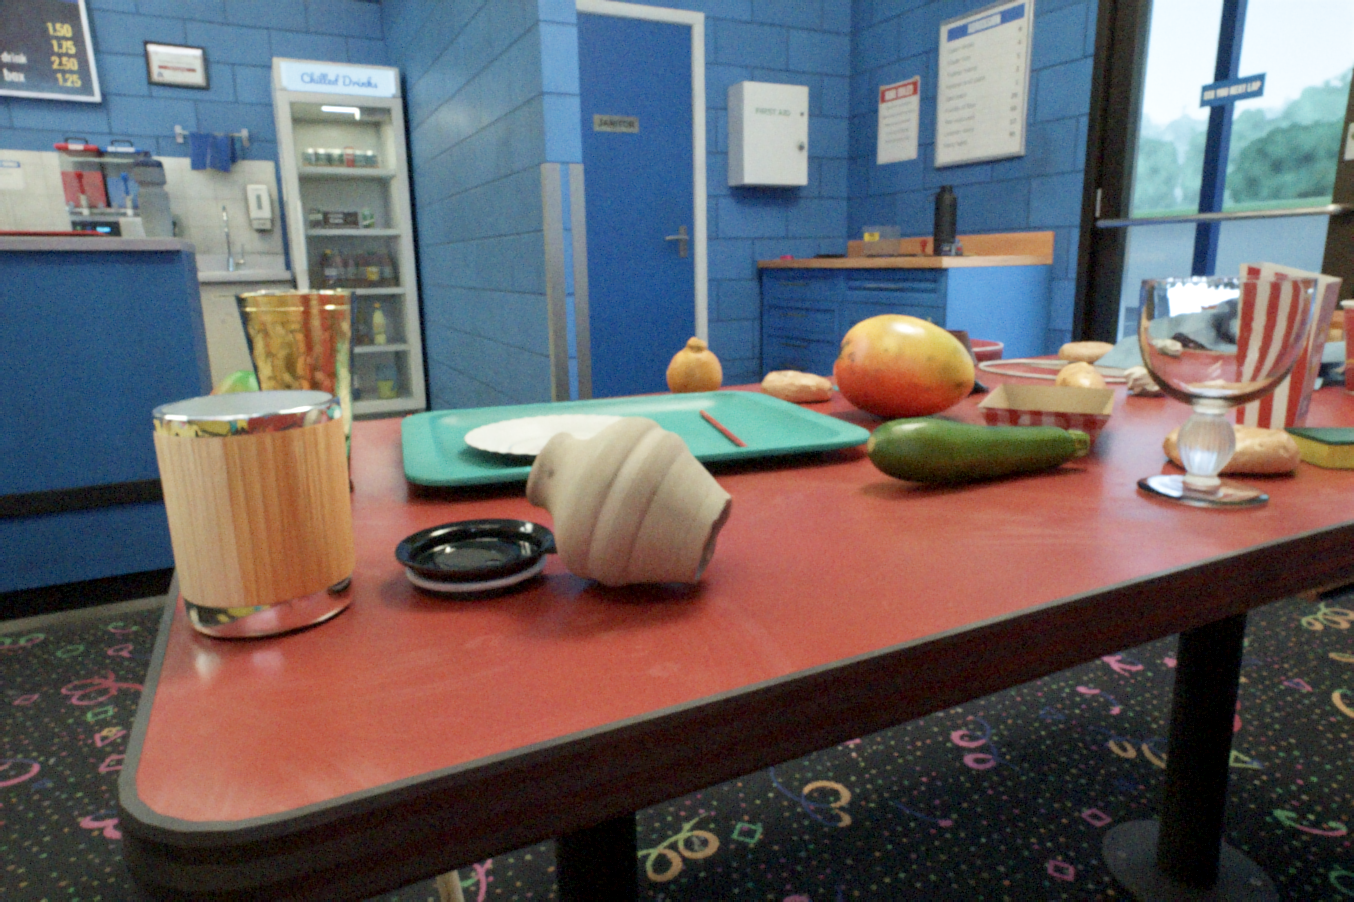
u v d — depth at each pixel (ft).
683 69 12.785
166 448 1.266
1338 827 4.408
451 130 11.925
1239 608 1.640
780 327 13.549
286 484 1.294
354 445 2.758
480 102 10.372
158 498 7.426
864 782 4.824
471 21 10.352
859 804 4.630
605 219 12.637
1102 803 4.602
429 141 13.372
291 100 13.825
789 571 1.578
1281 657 6.217
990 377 4.009
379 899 3.999
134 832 0.897
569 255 8.677
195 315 7.891
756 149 12.956
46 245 6.731
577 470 1.400
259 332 1.977
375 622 1.383
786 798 4.694
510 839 1.010
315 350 2.008
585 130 12.270
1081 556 1.623
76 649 6.716
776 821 4.503
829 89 13.931
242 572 1.289
